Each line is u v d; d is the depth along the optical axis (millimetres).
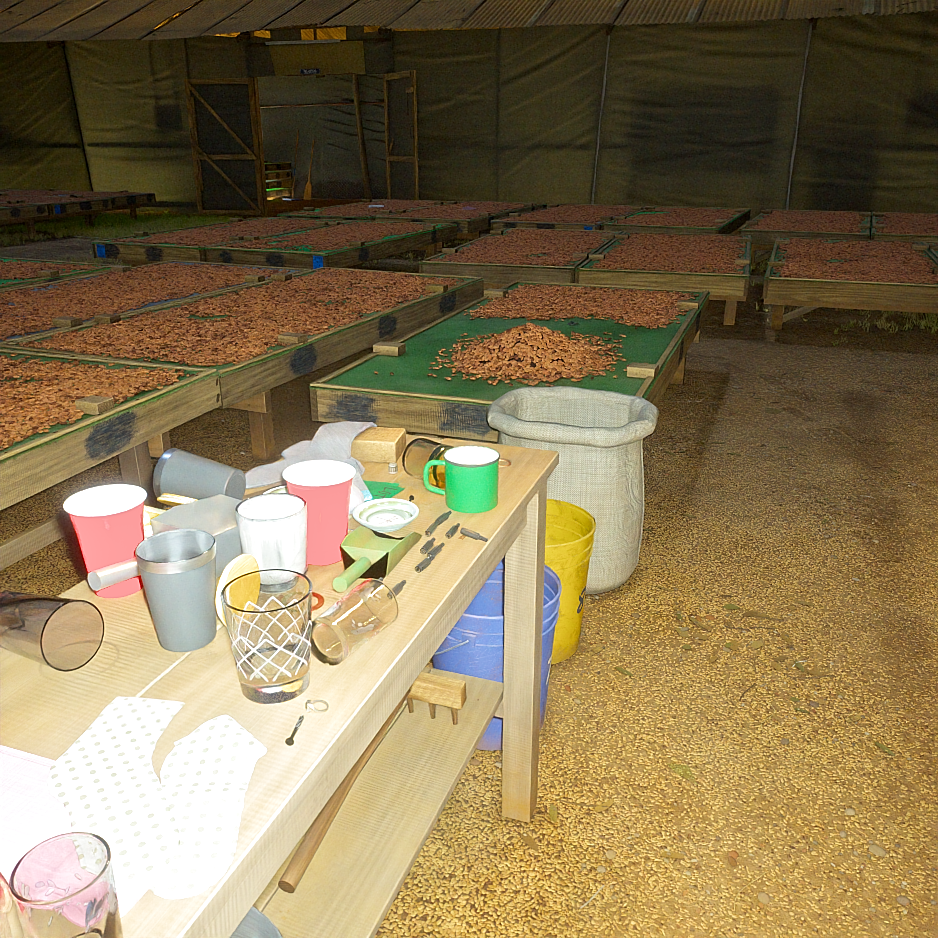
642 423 2491
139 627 1024
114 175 15345
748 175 11881
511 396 2742
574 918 1573
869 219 9467
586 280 6224
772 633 2465
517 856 1708
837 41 11024
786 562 2871
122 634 1009
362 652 972
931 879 1653
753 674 2279
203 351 3677
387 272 5671
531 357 3380
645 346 3813
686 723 2091
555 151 12647
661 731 2063
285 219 9607
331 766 913
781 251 7066
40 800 752
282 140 18539
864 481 3534
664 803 1842
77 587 1114
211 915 664
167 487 1320
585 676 2273
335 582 1045
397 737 1581
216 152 14289
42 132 15553
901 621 2523
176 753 808
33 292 5047
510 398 2733
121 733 837
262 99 18395
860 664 2320
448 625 1215
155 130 14765
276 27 12996
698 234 8282
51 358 3472
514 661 1666
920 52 10754
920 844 1734
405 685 1086
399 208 10786
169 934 630
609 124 12281
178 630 955
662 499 3367
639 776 1920
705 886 1639
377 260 9667
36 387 3040
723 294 5984
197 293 5052
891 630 2478
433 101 13004
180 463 1322
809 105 11361
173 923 638
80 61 14831
